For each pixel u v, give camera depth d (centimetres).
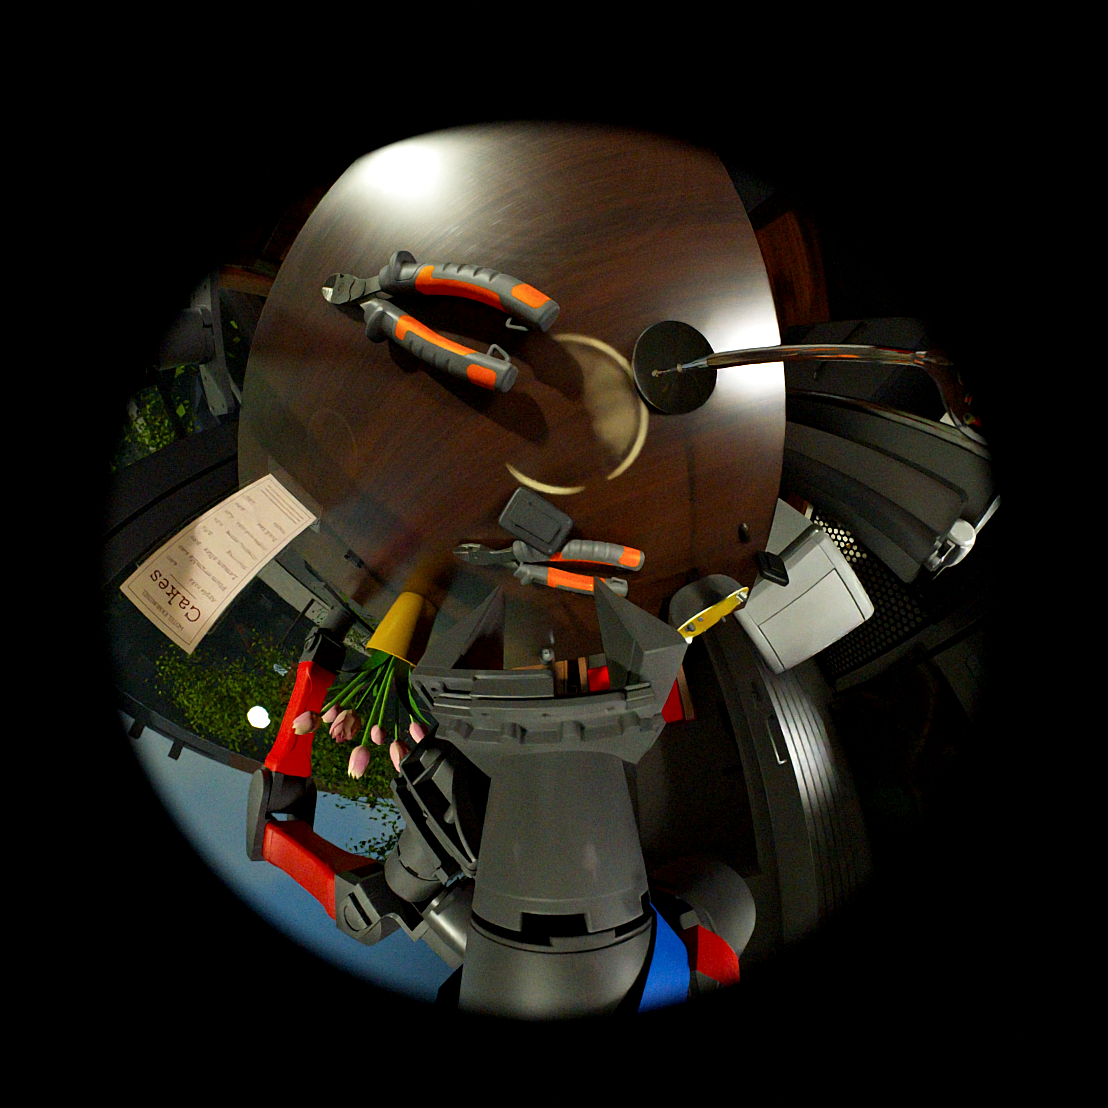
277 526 11.9
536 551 18.4
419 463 14.2
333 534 19.2
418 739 18.0
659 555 20.6
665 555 20.6
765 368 6.6
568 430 12.8
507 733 5.2
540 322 6.2
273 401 6.6
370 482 15.0
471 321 7.2
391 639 20.6
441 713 5.7
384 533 19.4
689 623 16.9
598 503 16.9
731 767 131.9
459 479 15.5
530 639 34.8
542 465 14.8
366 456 13.1
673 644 6.8
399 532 19.3
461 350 7.2
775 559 16.5
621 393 10.6
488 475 15.4
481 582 24.6
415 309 5.9
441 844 6.1
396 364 8.4
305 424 9.5
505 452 14.0
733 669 100.8
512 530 16.3
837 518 27.0
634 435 12.6
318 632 25.1
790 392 22.9
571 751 5.5
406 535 19.6
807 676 74.7
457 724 5.5
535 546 16.9
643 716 5.6
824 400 15.5
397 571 23.8
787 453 33.1
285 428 8.9
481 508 17.5
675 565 21.6
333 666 25.3
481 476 15.4
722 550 19.5
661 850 97.1
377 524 18.5
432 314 6.4
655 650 6.8
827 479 23.4
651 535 18.9
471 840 6.0
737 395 8.8
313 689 19.1
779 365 6.0
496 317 7.2
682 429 11.7
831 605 24.2
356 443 12.1
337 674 25.1
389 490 15.8
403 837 6.3
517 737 5.2
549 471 15.1
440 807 8.1
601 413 11.8
